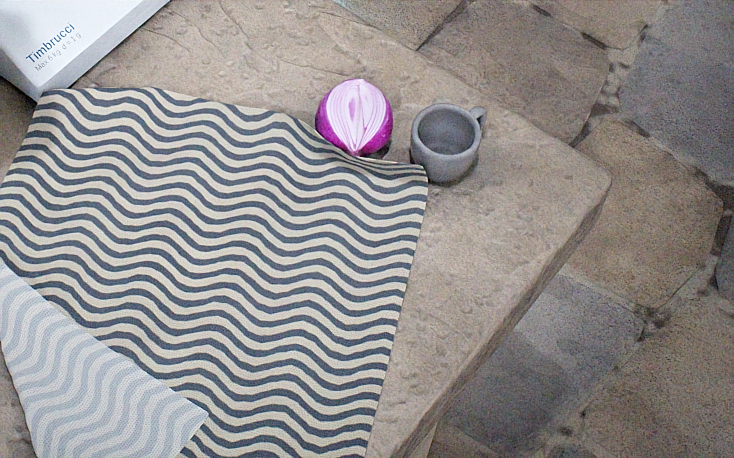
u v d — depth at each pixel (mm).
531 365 2007
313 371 1134
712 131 2296
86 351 1144
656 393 1968
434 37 2438
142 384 1124
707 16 2471
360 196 1252
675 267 2115
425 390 1123
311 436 1094
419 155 1230
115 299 1180
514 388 1981
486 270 1200
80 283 1190
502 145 1291
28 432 1096
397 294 1184
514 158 1281
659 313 2064
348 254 1211
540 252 1213
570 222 1235
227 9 1404
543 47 2420
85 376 1128
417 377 1131
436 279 1195
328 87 1338
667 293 2084
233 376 1131
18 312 1155
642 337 2037
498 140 1295
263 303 1178
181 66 1355
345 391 1122
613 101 2343
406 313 1172
